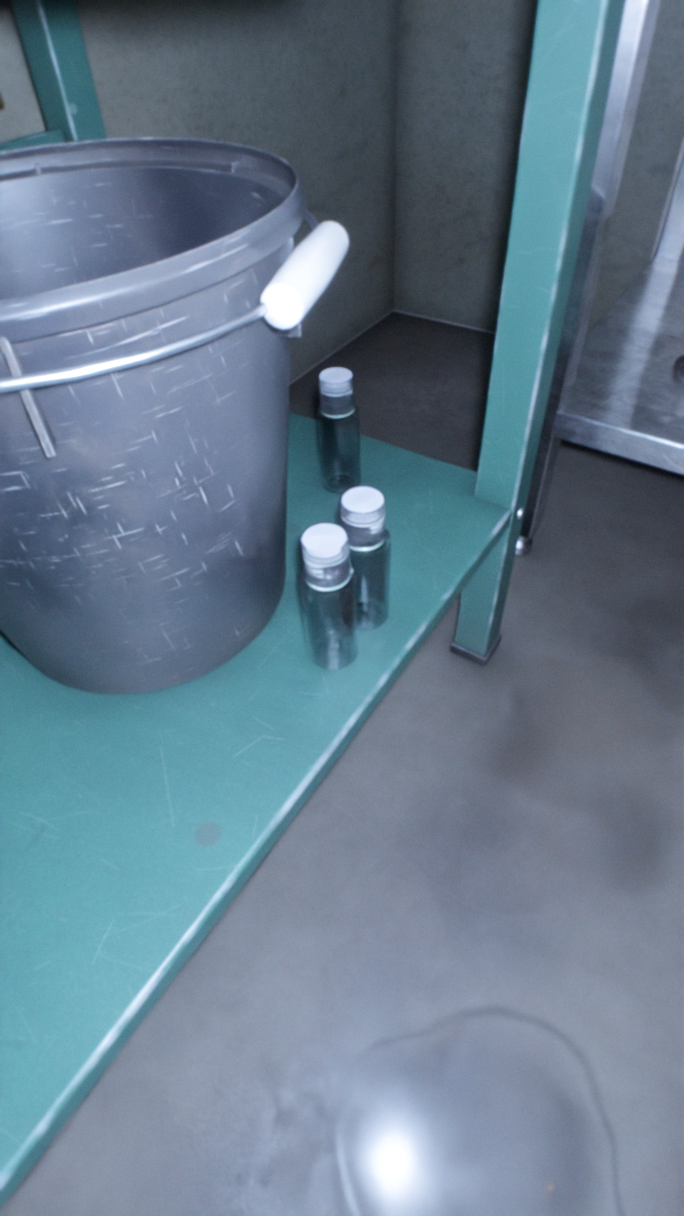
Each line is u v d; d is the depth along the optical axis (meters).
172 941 0.307
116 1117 0.421
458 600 0.735
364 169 1.037
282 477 0.380
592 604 0.723
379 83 0.983
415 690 0.652
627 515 0.826
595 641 0.686
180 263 0.224
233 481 0.322
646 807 0.556
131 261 0.419
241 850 0.337
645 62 0.447
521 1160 0.397
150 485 0.286
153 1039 0.452
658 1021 0.446
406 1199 0.386
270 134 0.842
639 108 0.868
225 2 0.707
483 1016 0.454
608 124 0.461
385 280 1.223
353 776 0.589
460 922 0.498
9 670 0.427
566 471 0.897
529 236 0.381
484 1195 0.386
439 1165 0.397
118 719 0.397
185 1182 0.396
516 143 0.980
